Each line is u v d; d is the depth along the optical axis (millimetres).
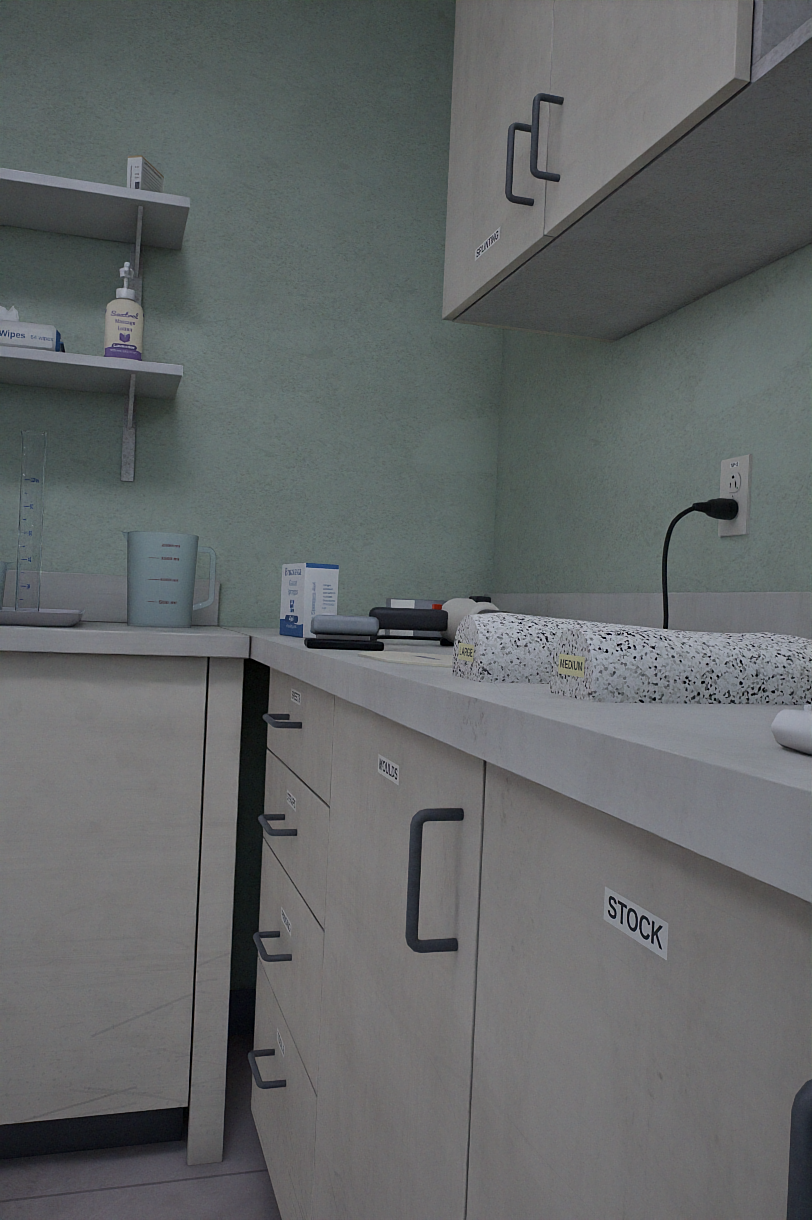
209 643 1650
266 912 1615
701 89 980
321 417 2242
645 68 1088
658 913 493
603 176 1173
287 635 1734
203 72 2159
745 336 1447
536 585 2117
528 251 1395
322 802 1247
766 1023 411
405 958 888
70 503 2094
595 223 1281
